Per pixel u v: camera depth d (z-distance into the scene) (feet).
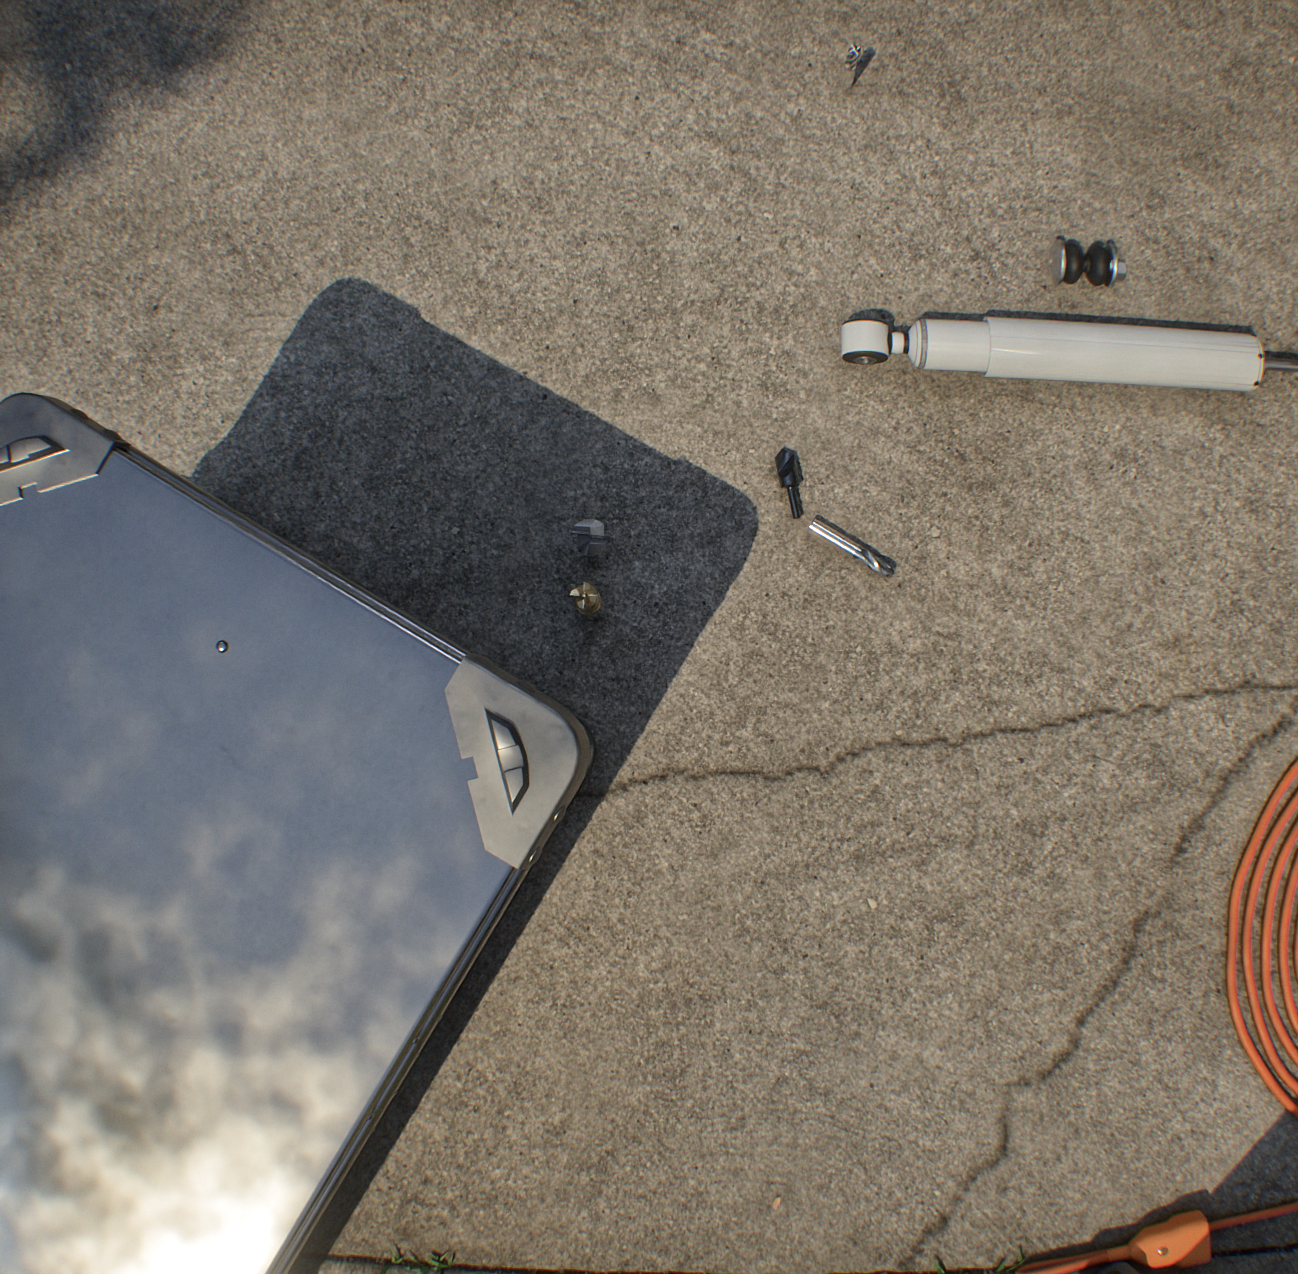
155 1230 2.432
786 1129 3.553
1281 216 3.724
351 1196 3.549
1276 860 3.574
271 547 2.530
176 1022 2.464
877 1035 3.569
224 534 2.530
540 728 2.489
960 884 3.596
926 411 3.690
